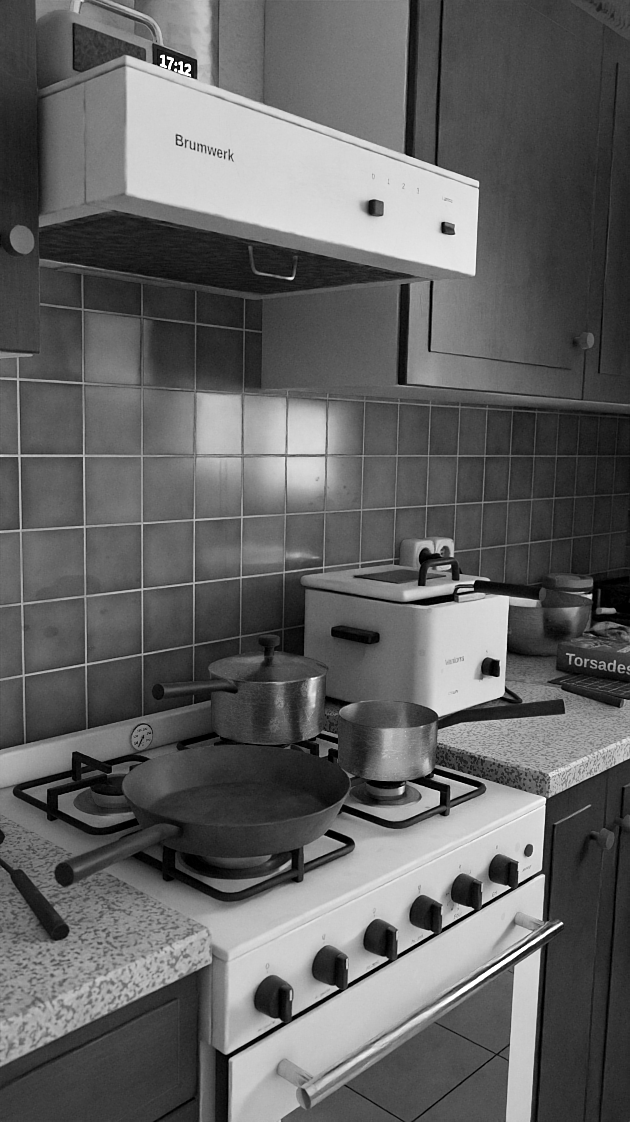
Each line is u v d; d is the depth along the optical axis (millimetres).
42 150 1048
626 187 1954
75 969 865
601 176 1885
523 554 2446
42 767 1407
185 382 1614
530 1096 1440
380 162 1220
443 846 1211
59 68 1058
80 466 1486
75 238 1188
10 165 1011
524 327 1740
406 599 1605
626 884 1675
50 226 1122
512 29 1615
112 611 1559
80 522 1497
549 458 2486
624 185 1947
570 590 2414
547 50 1696
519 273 1710
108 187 975
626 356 2033
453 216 1340
